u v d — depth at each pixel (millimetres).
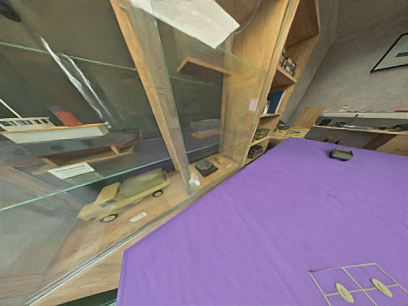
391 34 1374
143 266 166
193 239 200
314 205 266
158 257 176
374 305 130
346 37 1627
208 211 255
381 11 1202
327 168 429
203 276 155
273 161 495
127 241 343
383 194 296
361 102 1750
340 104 1942
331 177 373
